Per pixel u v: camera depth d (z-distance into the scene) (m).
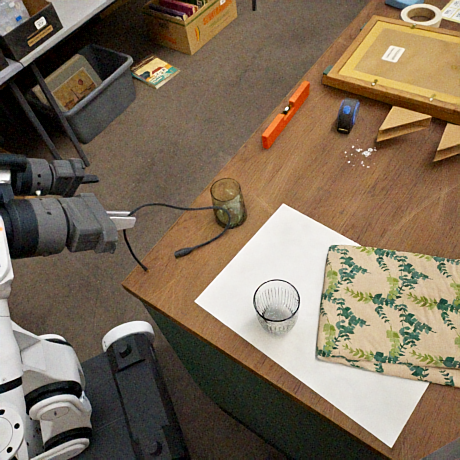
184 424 1.589
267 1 3.143
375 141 1.031
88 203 0.708
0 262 0.560
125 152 2.442
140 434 1.406
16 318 1.930
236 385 1.014
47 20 1.832
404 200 0.926
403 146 1.011
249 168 1.034
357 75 1.096
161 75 2.767
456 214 0.890
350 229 0.903
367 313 0.786
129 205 2.217
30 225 0.607
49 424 1.254
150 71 2.807
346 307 0.794
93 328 1.854
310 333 0.788
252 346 0.789
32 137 2.620
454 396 0.700
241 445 1.526
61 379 1.039
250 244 0.912
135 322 1.643
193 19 2.738
